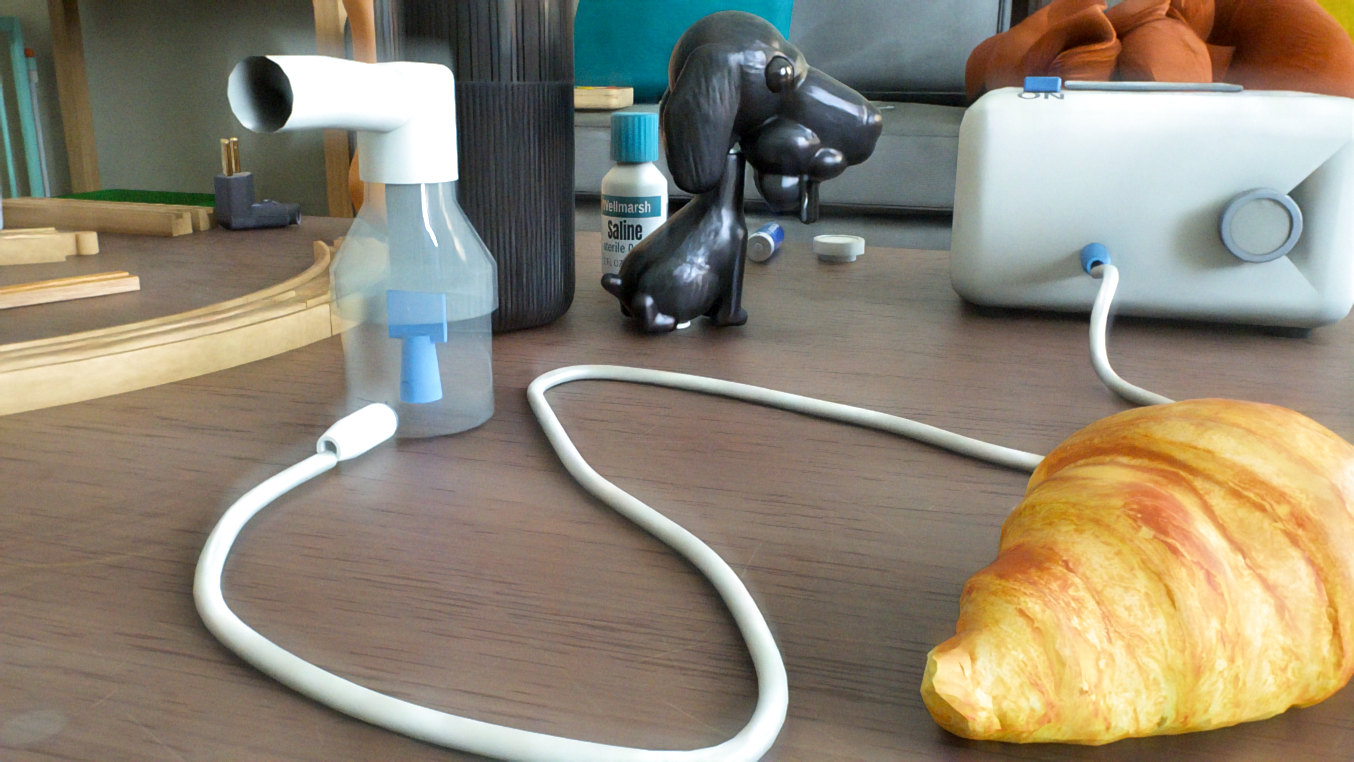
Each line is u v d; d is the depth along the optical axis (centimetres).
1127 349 42.6
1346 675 18.3
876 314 48.1
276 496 27.0
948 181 156.0
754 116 42.7
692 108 41.5
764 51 41.8
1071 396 36.6
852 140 43.7
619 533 25.7
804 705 19.0
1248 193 41.8
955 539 25.6
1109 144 43.6
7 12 299.8
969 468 30.1
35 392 34.1
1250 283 43.4
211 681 19.5
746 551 24.9
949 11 205.6
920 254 63.0
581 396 36.1
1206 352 42.3
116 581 23.2
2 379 33.5
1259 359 41.4
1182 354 42.0
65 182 308.2
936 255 62.7
